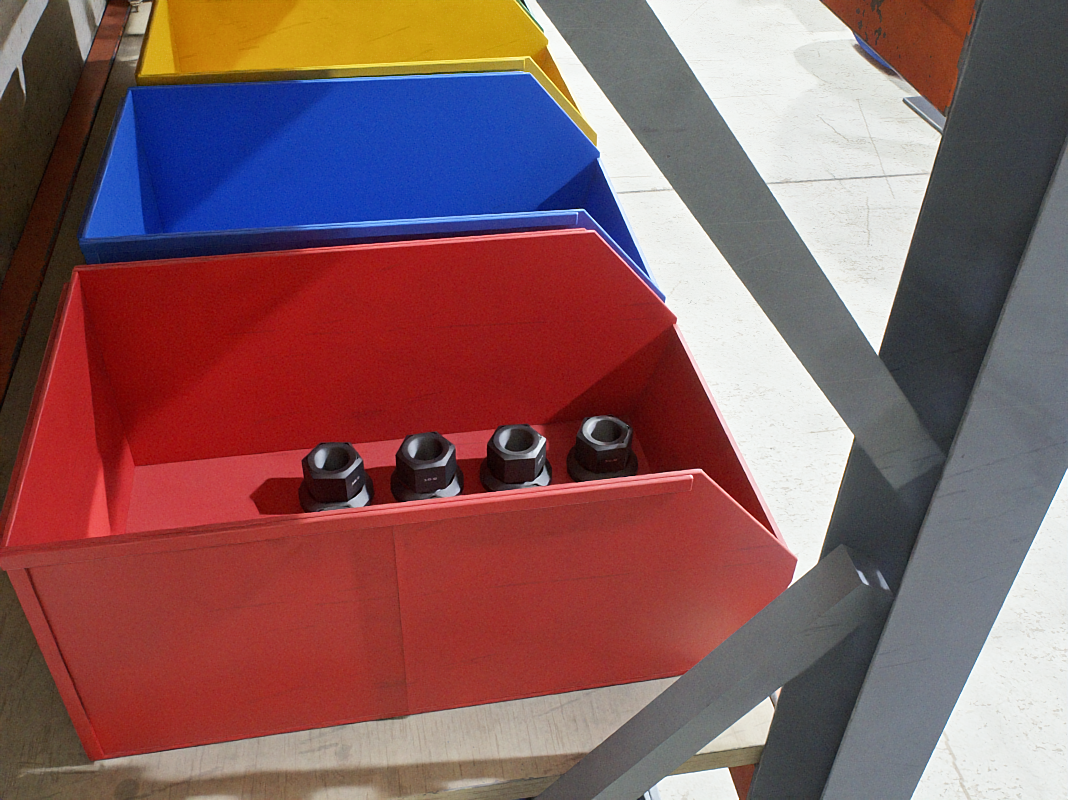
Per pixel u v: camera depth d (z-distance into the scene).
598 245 0.630
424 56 1.019
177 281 0.593
